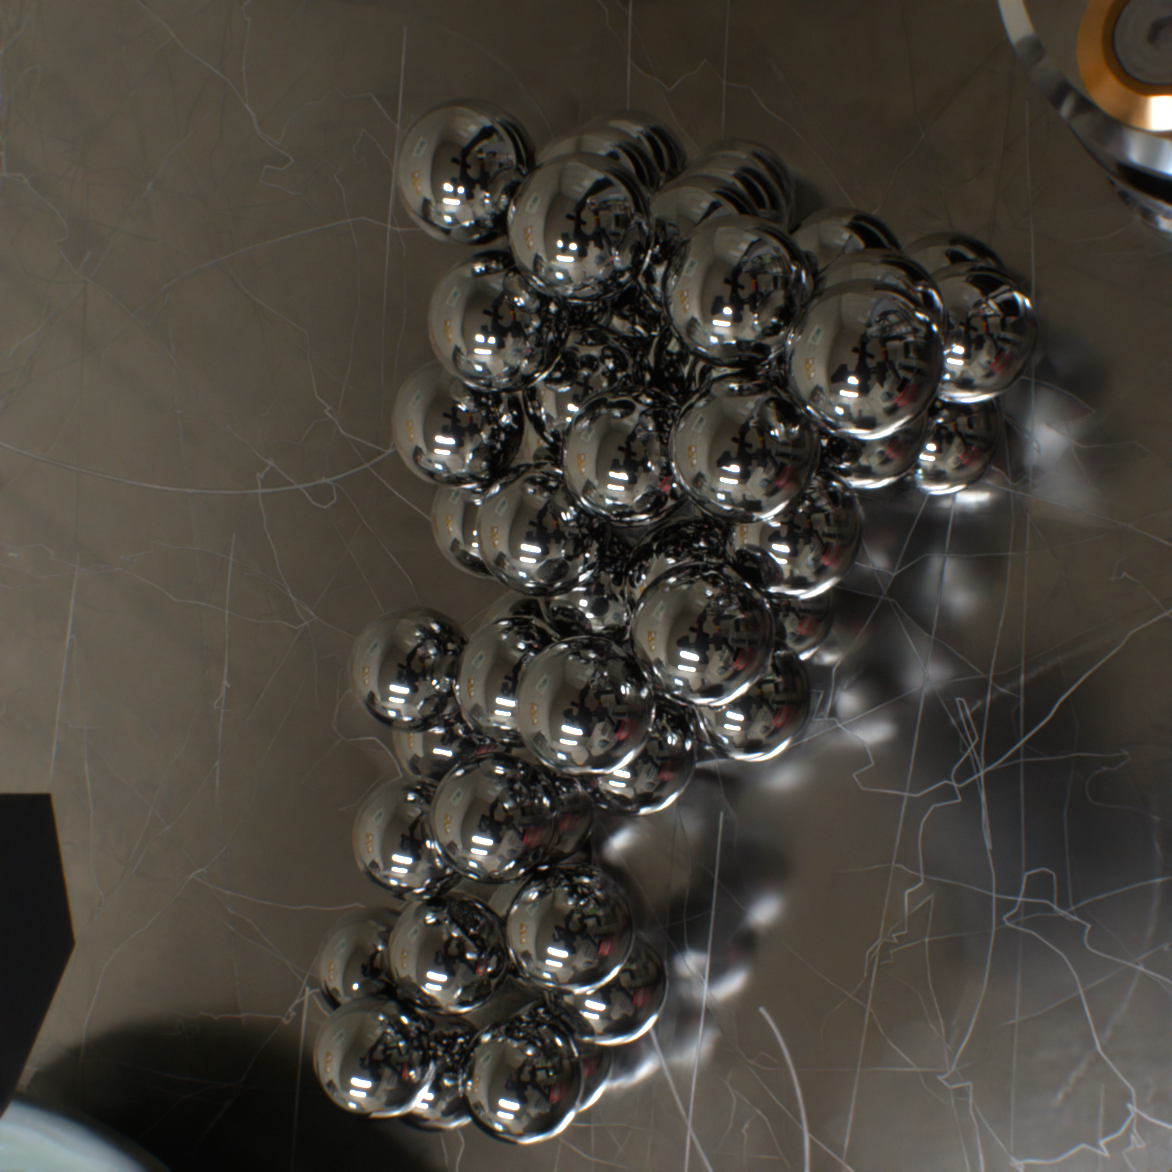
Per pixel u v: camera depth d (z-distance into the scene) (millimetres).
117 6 237
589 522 174
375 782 222
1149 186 174
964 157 196
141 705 235
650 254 163
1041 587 192
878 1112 199
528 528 173
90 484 239
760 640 163
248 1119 229
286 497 227
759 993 204
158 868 234
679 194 166
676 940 208
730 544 168
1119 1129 189
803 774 202
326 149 225
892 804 198
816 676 202
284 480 227
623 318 191
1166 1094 187
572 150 173
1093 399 190
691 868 207
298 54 227
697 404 157
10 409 244
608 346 176
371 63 223
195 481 232
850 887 200
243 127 230
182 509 233
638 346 180
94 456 238
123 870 236
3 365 244
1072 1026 191
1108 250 190
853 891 200
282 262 228
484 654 180
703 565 165
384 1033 191
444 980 192
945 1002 196
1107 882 190
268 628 228
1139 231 189
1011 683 193
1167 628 187
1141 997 188
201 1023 232
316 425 226
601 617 184
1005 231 194
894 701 198
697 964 207
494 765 183
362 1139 223
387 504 222
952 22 196
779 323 156
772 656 180
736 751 181
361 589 223
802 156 202
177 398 233
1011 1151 193
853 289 149
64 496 240
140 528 236
